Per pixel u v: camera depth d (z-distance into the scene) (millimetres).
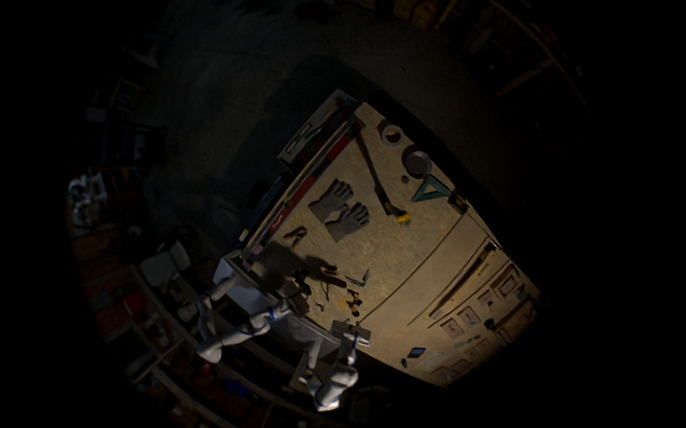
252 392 1352
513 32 866
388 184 867
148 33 1207
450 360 992
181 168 2069
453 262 875
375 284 955
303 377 762
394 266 927
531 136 1474
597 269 1463
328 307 1013
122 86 2061
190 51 1763
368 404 1790
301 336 1080
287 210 913
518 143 1525
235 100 1828
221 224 2101
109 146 1066
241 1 1540
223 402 1339
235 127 1881
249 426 1206
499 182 1639
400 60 1563
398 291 935
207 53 1749
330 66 1659
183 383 1173
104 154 1070
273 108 1799
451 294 894
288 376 1842
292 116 1793
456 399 1741
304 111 1772
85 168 1579
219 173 1995
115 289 1331
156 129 1793
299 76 1711
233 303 2316
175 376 1190
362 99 1690
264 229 978
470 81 1495
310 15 1544
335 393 435
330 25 1556
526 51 932
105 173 1917
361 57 1605
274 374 1797
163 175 2145
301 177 908
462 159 1664
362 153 858
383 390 1799
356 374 442
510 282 776
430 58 1512
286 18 1575
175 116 1962
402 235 897
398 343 999
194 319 1927
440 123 1635
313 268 979
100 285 1117
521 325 791
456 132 1627
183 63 1809
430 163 796
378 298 967
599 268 1448
